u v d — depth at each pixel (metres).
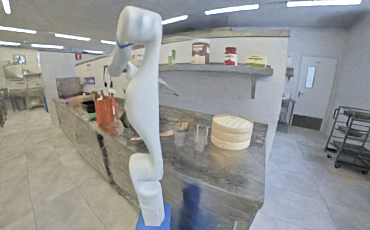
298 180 1.429
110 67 0.479
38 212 0.835
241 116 0.873
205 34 0.920
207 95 1.038
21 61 3.973
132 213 1.040
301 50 2.878
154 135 0.347
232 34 0.825
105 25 3.263
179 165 0.575
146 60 0.316
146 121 0.323
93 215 0.945
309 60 2.833
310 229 0.837
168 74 1.179
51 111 2.912
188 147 0.735
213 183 0.469
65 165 1.512
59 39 3.810
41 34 3.070
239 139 0.688
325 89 2.771
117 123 1.026
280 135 2.840
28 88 4.329
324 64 2.662
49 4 1.788
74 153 1.817
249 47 0.799
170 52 0.875
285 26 2.919
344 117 2.207
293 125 3.394
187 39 1.002
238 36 0.810
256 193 0.408
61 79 1.966
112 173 1.116
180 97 1.168
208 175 0.514
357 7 1.516
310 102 3.037
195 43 0.782
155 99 0.333
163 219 0.460
